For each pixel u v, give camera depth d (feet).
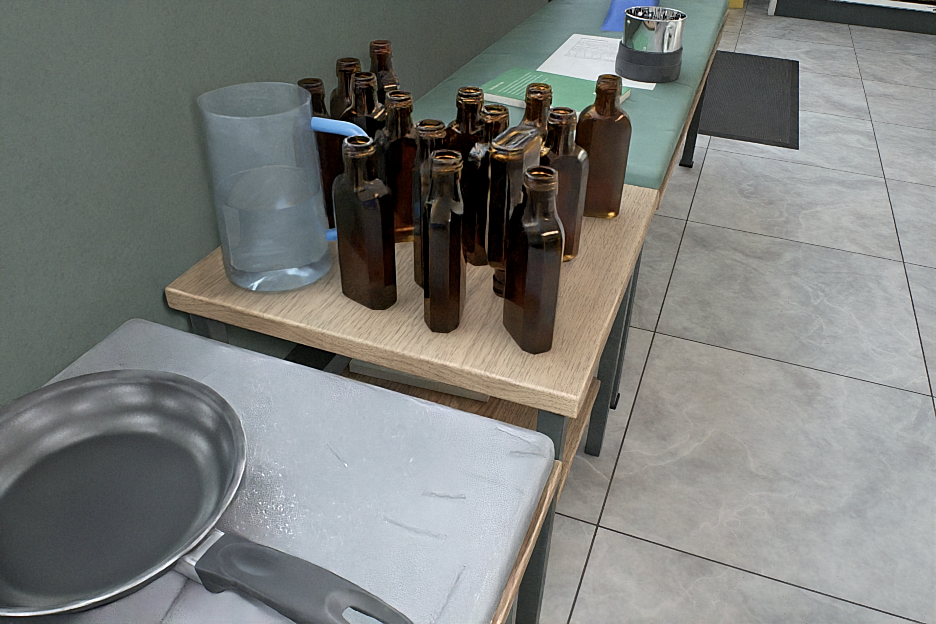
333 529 1.548
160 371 1.763
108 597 1.294
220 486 1.586
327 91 3.697
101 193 2.469
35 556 1.455
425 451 1.738
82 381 1.735
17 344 2.281
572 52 4.528
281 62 3.270
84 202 2.409
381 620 1.219
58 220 2.325
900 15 11.238
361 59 3.947
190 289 2.321
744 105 8.156
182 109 2.746
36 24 2.086
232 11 2.880
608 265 2.477
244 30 2.977
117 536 1.502
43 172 2.230
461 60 5.337
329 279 2.380
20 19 2.034
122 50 2.409
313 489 1.637
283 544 1.513
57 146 2.256
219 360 2.005
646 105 3.753
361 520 1.568
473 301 2.288
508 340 2.126
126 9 2.383
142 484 1.618
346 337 2.134
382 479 1.665
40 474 1.635
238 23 2.931
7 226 2.153
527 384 1.972
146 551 1.476
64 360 2.479
